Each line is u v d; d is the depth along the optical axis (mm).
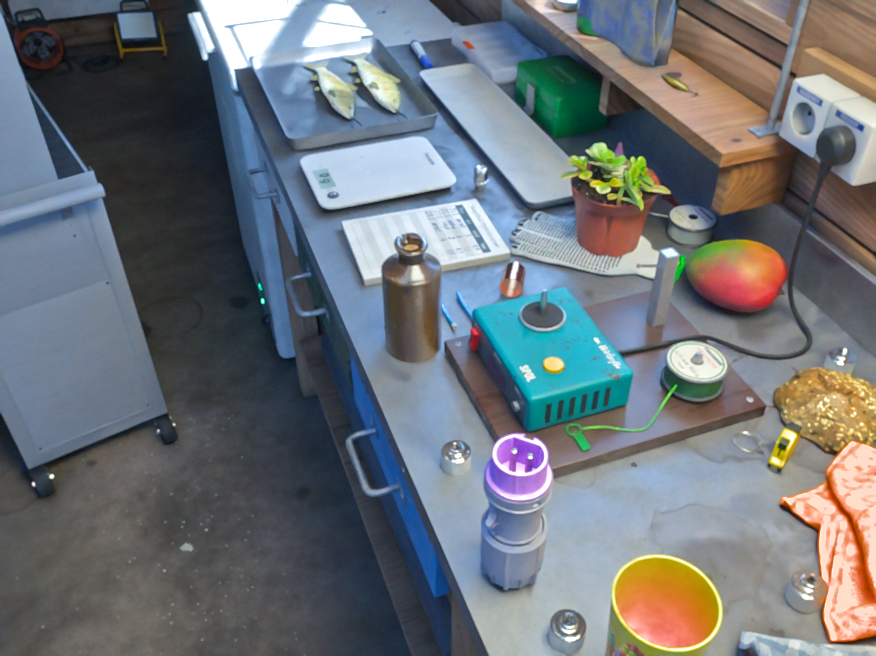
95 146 3295
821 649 691
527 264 1167
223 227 2846
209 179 3093
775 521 831
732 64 1167
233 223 2865
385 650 1669
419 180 1309
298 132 1468
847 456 864
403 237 952
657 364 981
